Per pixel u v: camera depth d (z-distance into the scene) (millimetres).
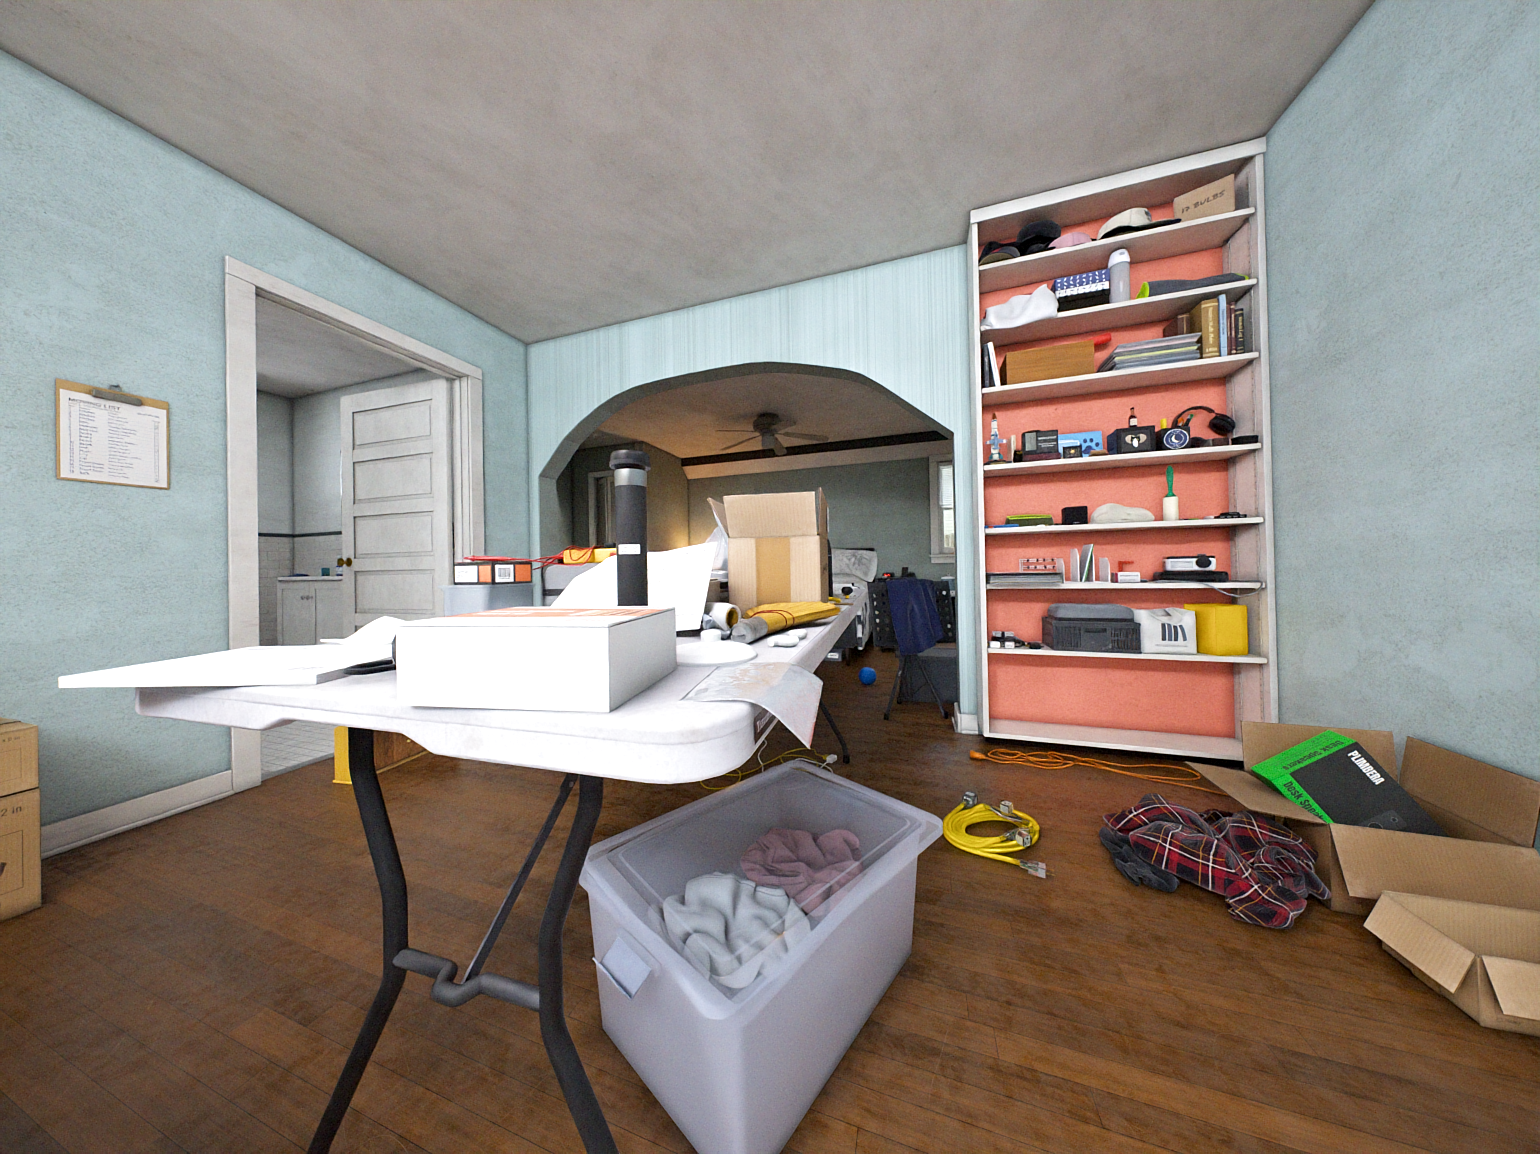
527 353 3201
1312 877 1062
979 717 2177
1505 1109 693
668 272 2448
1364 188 1352
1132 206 2012
